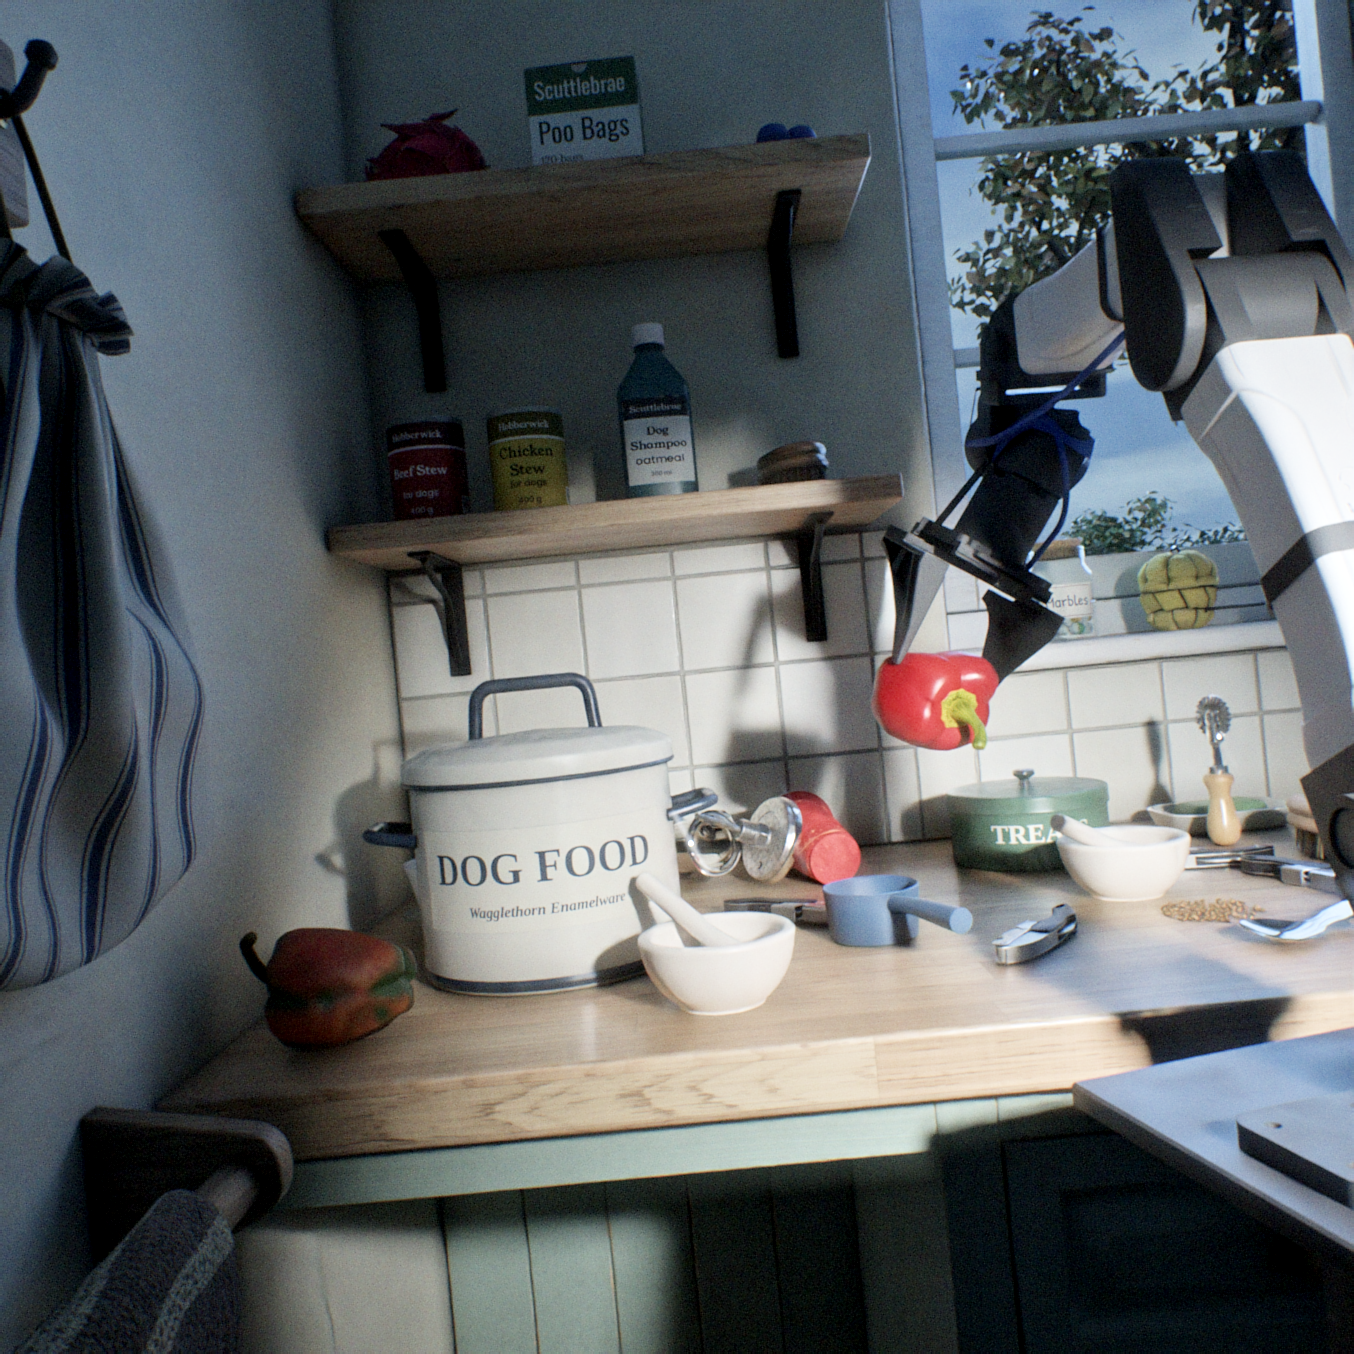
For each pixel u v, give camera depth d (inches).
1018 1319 26.75
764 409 49.69
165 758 22.03
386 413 49.82
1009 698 49.28
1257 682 49.31
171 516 29.29
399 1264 42.31
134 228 28.75
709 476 49.72
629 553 49.75
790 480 43.41
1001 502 32.56
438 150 43.70
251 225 37.18
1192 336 21.62
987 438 33.44
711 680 49.40
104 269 26.99
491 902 31.13
